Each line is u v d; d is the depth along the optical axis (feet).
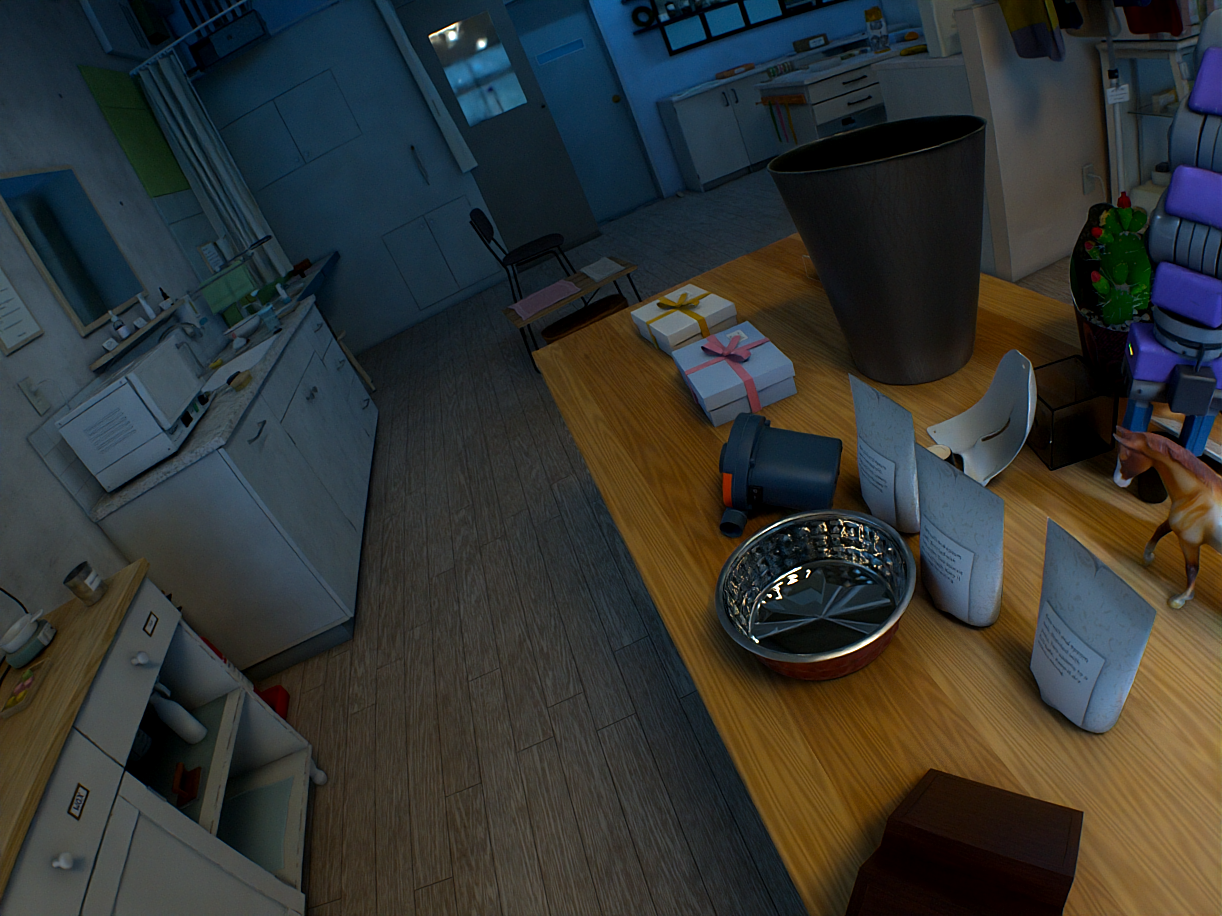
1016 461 2.039
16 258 5.645
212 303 9.864
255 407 6.787
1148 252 1.367
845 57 12.498
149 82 9.936
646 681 5.198
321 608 6.775
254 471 6.149
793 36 17.000
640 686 5.179
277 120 14.056
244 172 14.410
